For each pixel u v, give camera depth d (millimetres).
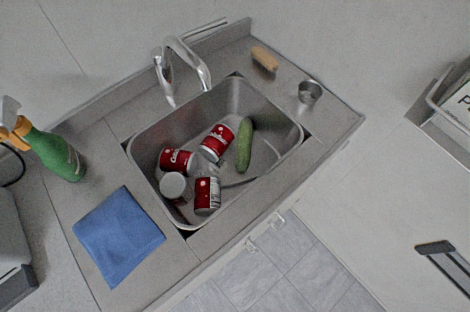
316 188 964
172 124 587
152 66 551
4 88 360
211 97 620
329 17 470
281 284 1126
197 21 564
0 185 457
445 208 487
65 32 373
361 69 485
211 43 628
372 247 850
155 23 490
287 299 1089
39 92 412
